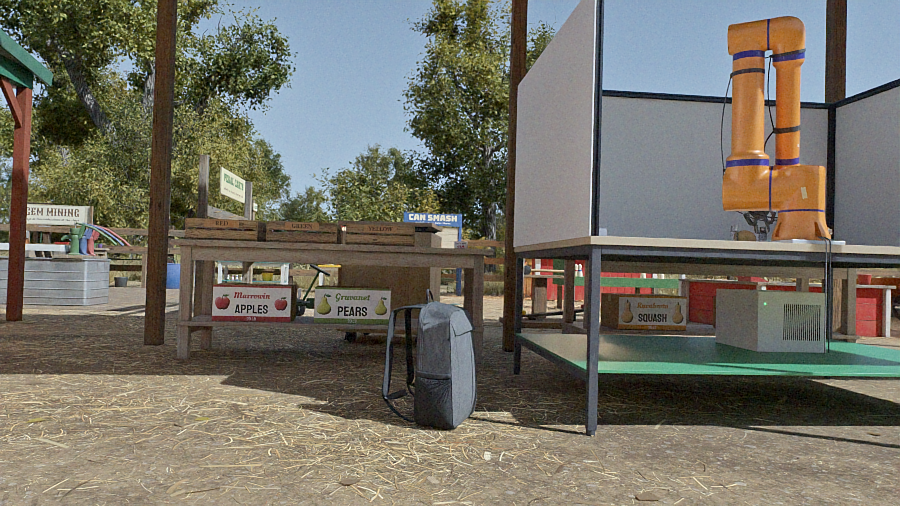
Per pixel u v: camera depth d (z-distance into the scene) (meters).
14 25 26.659
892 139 3.253
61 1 23.495
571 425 2.338
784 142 2.494
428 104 20.083
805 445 2.155
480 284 3.811
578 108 2.366
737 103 2.463
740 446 2.118
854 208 3.502
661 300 3.983
